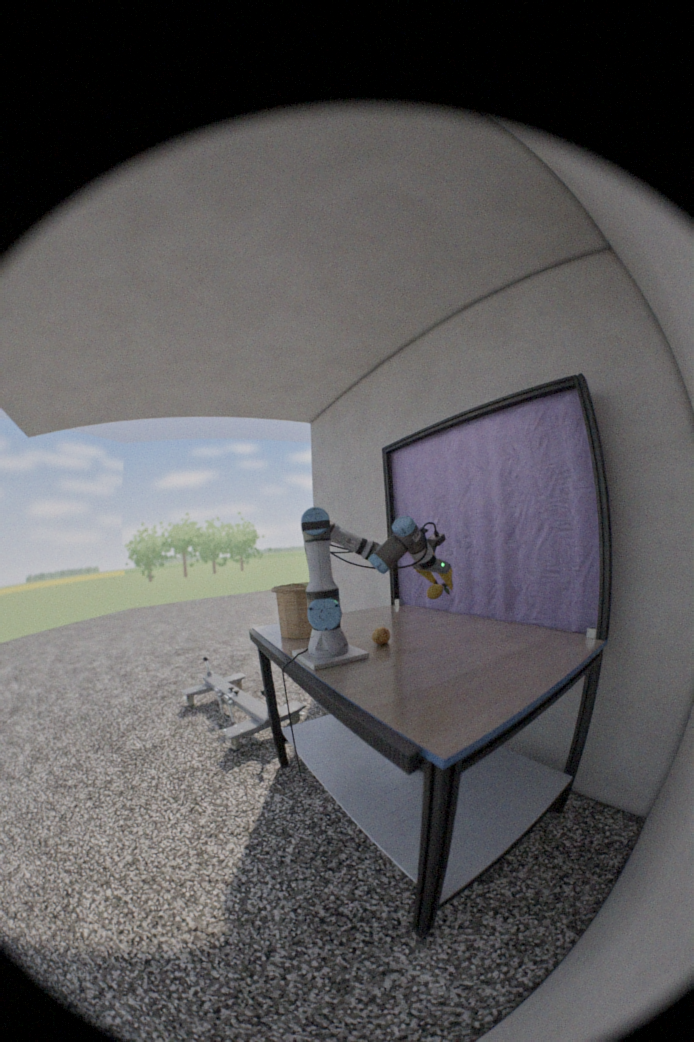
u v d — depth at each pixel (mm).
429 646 1056
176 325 1064
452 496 1493
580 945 325
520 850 891
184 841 964
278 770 1587
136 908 530
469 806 965
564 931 457
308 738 1535
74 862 593
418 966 473
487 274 879
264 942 552
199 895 698
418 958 504
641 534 848
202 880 775
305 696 2604
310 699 2543
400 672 841
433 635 1192
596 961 152
